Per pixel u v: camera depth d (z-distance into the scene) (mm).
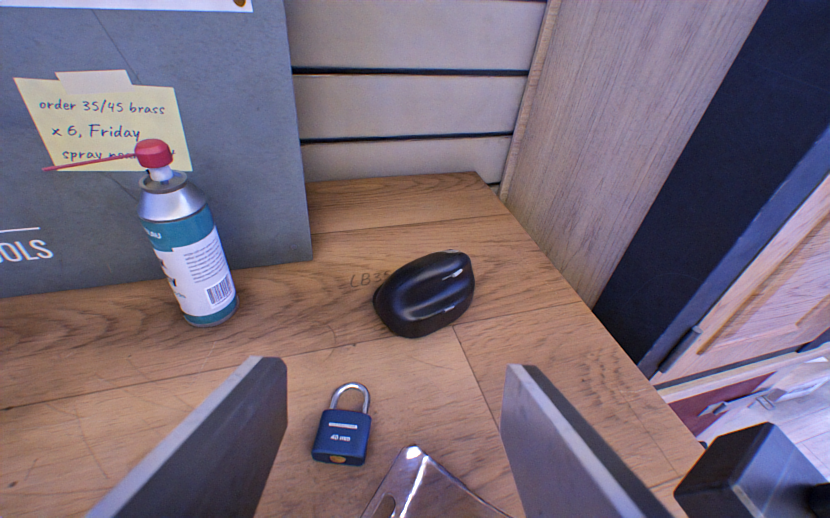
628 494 51
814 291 447
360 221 527
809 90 271
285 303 401
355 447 277
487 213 571
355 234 503
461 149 643
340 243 486
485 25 527
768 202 303
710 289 372
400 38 507
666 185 386
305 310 396
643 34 407
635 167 436
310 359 351
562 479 63
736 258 346
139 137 318
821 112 266
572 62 514
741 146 316
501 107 615
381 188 600
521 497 81
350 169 607
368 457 290
